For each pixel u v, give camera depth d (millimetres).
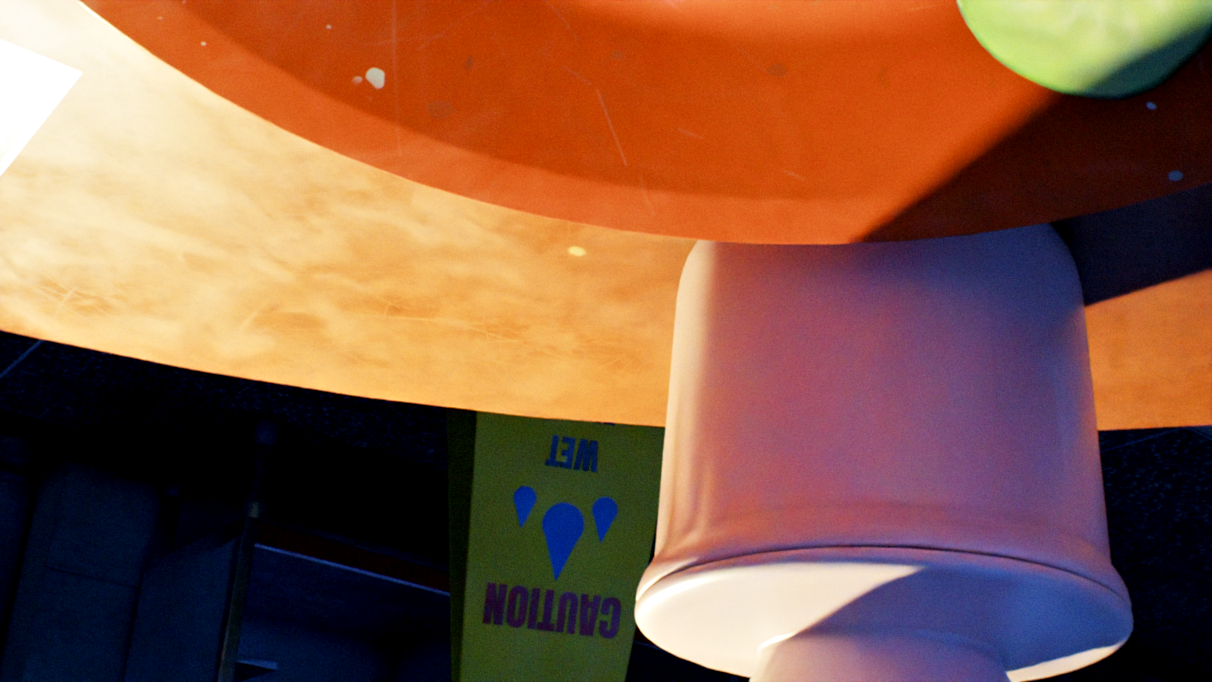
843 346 314
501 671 1997
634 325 408
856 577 295
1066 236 351
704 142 294
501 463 2020
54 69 315
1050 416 315
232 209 365
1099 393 428
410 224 366
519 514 2018
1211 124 269
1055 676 3421
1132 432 2398
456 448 2312
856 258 322
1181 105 268
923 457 301
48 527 2804
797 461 307
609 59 282
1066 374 325
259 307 413
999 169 289
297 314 415
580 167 297
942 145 288
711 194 301
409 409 2505
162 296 411
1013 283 324
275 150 340
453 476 2278
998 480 302
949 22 272
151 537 2889
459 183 298
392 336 424
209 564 2567
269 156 342
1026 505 303
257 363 447
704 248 351
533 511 2022
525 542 2017
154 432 2678
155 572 2757
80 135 339
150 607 2726
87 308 421
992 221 298
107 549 2831
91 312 423
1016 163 287
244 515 2517
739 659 349
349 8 266
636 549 2043
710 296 342
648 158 296
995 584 294
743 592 309
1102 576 305
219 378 2439
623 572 2038
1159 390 424
